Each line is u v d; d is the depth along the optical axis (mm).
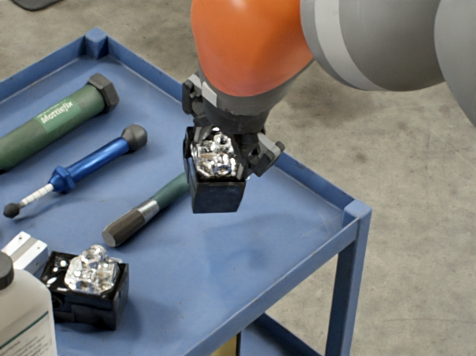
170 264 1542
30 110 1736
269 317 1885
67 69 1802
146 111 1743
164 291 1511
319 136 2999
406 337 2572
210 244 1569
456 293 2662
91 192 1626
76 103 1684
